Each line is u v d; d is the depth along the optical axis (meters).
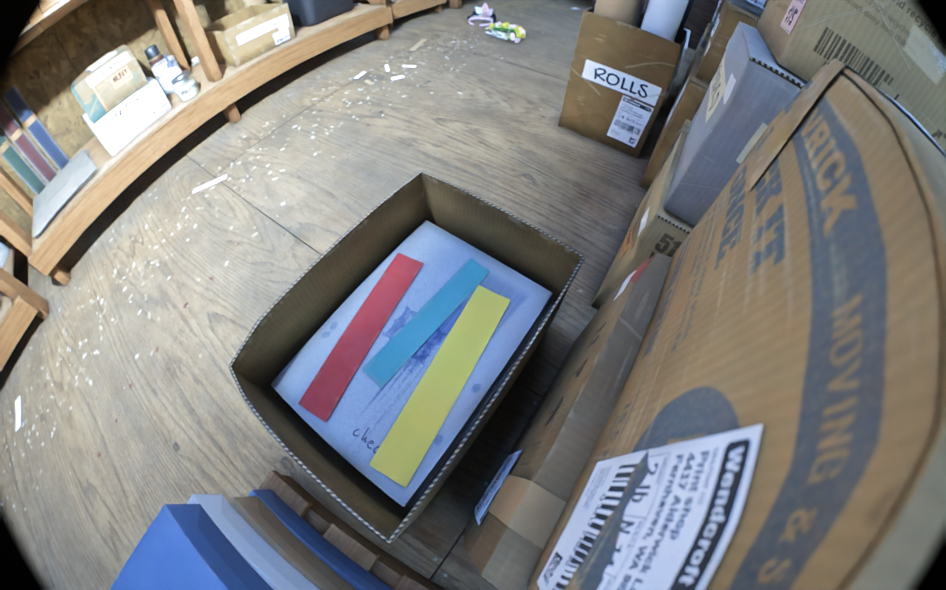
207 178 0.874
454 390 0.429
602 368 0.286
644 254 0.516
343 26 1.155
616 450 0.193
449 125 1.004
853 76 0.081
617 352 0.294
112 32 0.632
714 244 0.213
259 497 0.361
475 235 0.558
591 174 0.914
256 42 0.918
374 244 0.509
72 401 0.473
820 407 0.063
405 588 0.363
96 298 0.629
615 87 0.824
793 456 0.066
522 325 0.482
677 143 0.546
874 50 0.132
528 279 0.521
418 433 0.398
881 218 0.058
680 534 0.092
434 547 0.456
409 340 0.461
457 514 0.486
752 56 0.224
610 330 0.312
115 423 0.477
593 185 0.889
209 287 0.672
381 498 0.396
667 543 0.096
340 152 0.923
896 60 0.119
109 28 0.610
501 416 0.575
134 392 0.522
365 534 0.458
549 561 0.171
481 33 1.514
